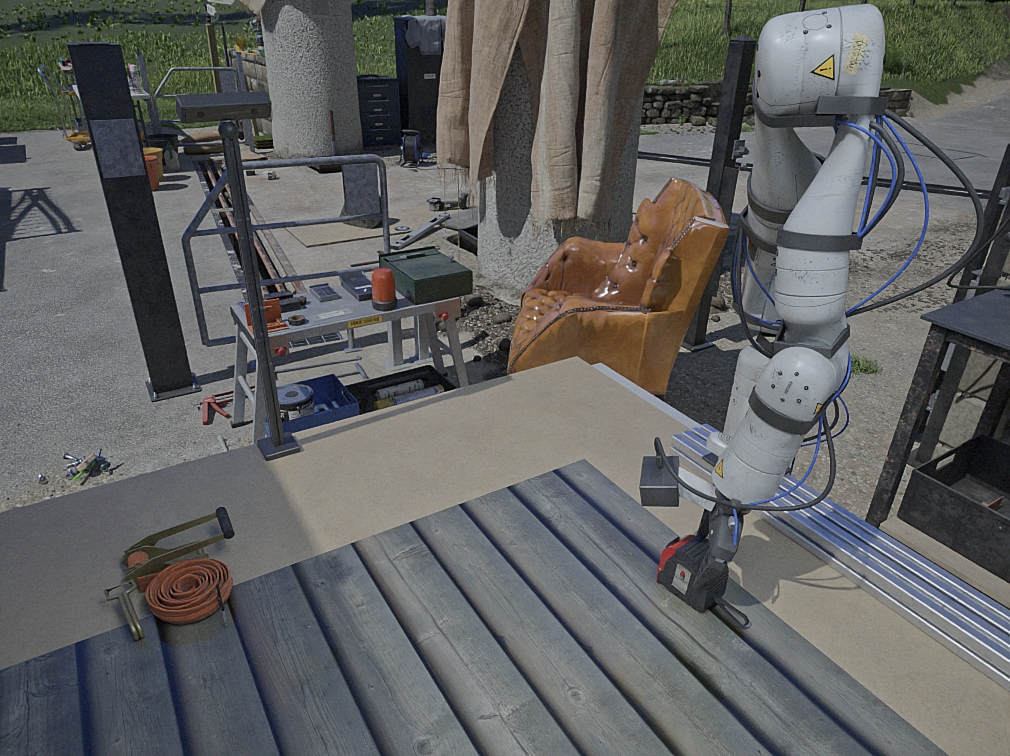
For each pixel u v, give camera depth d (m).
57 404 2.868
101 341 3.412
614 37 3.261
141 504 1.090
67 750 0.728
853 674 0.834
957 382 2.422
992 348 1.570
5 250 4.627
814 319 0.703
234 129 0.973
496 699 0.792
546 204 3.577
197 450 2.593
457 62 3.629
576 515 1.087
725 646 0.866
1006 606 1.673
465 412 1.361
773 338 3.612
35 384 3.014
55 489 2.367
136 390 2.986
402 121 8.624
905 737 0.761
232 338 3.103
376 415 1.344
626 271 2.799
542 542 1.029
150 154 6.348
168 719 0.762
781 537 1.052
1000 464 2.000
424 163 7.568
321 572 0.965
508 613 0.906
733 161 3.089
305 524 1.056
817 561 1.007
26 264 4.389
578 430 1.311
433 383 2.982
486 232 4.102
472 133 3.558
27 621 0.879
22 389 2.973
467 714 0.775
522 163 3.753
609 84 3.340
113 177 2.538
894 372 3.290
